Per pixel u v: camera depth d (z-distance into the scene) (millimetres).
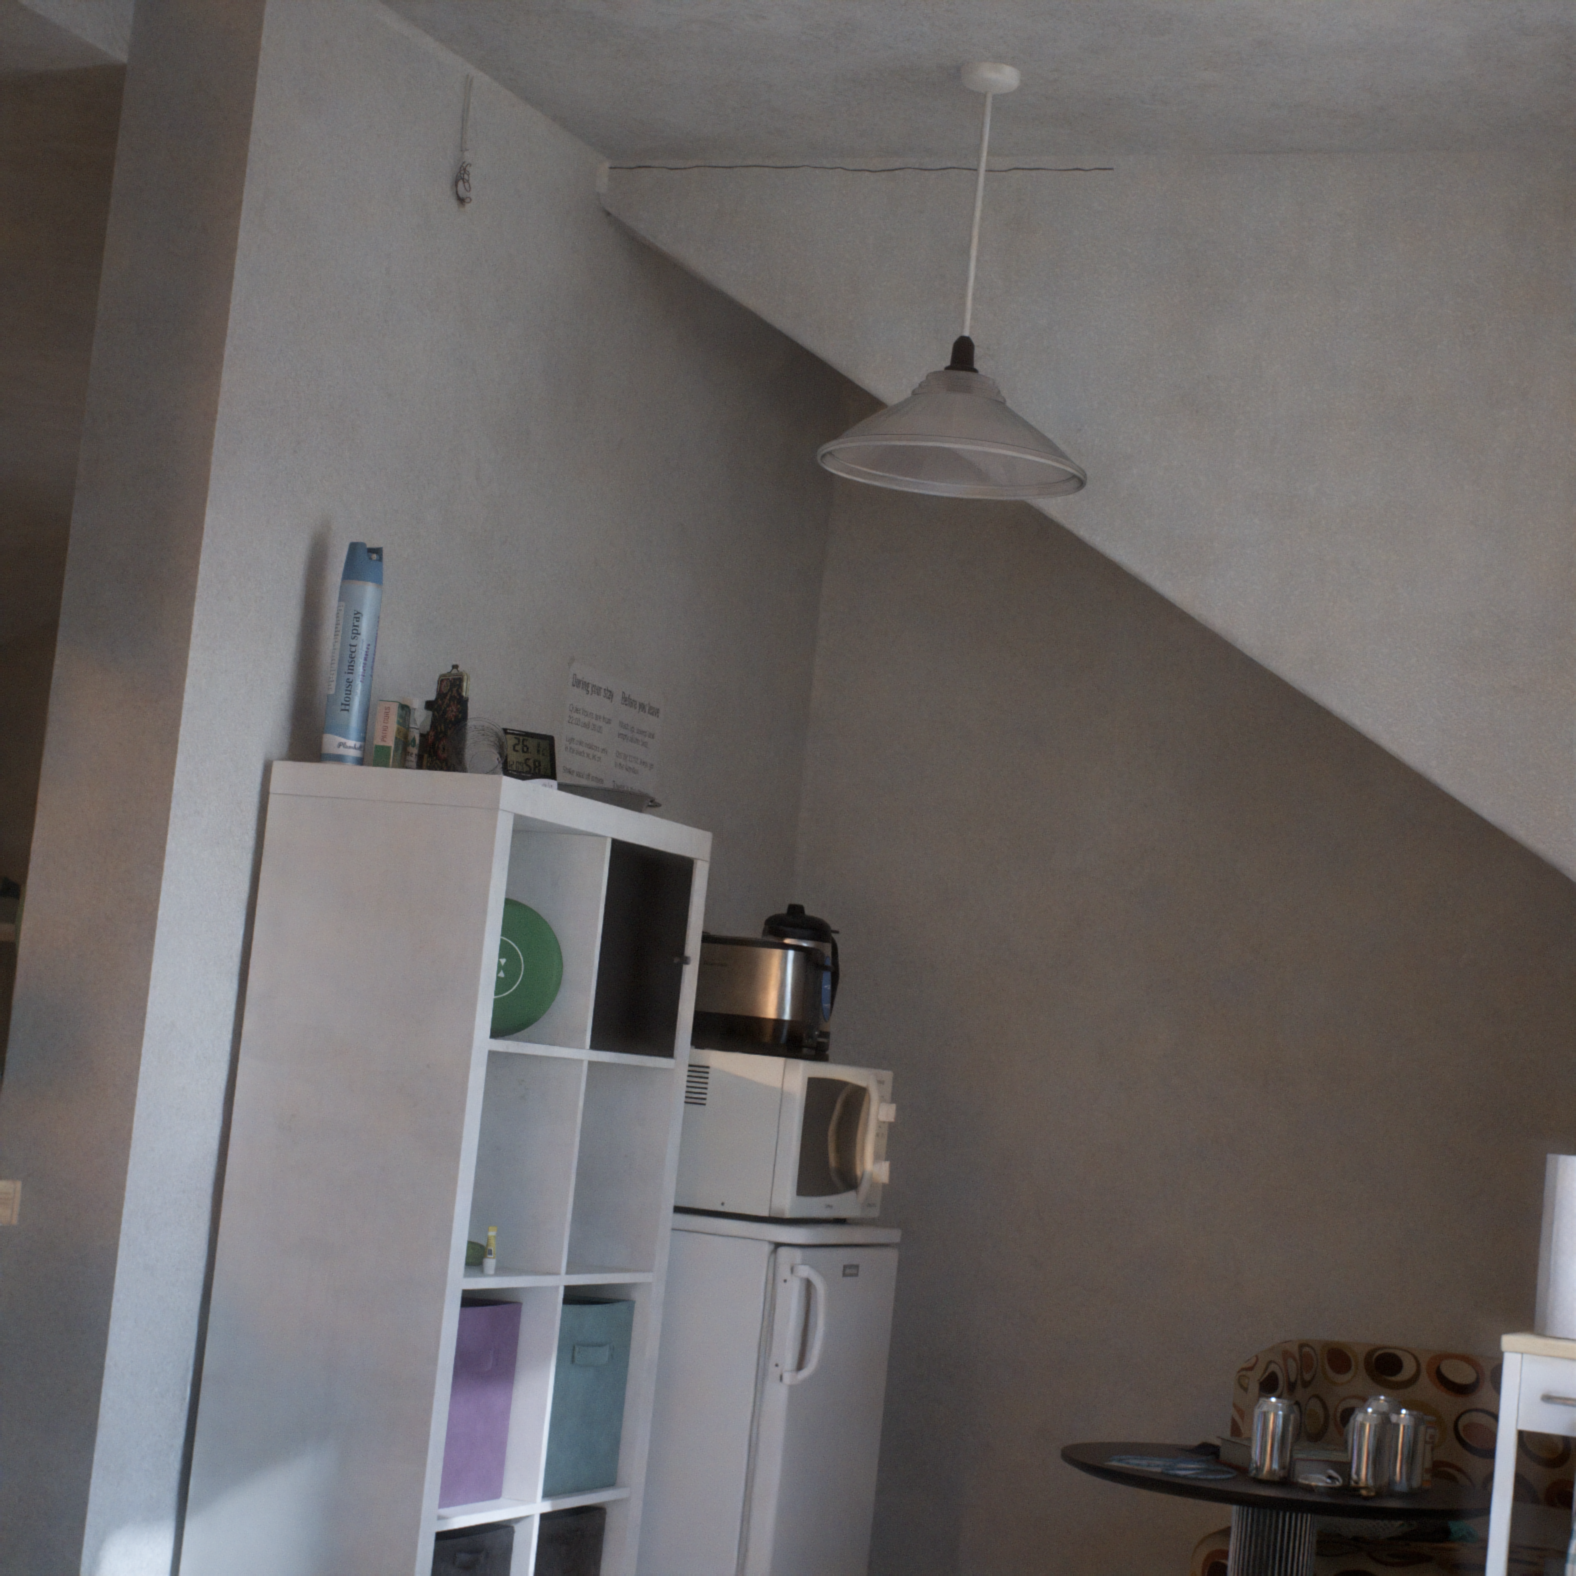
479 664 5752
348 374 5288
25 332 7187
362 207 5297
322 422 5224
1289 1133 6675
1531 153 5447
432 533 5571
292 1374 4971
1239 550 5547
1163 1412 6701
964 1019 6953
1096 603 6956
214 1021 5039
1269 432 5552
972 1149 6913
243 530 5031
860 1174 5998
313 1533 4927
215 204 4991
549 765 5387
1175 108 5411
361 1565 4893
